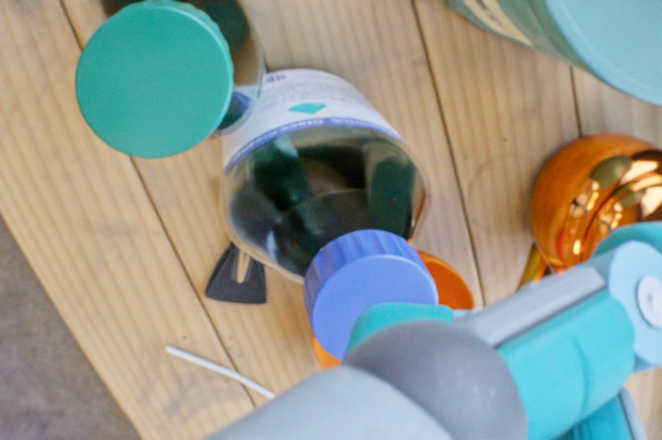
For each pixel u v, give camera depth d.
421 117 0.425
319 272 0.197
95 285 0.451
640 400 0.627
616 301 0.074
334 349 0.205
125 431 1.606
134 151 0.160
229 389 0.524
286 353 0.514
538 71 0.418
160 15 0.142
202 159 0.415
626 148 0.392
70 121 0.383
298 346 0.512
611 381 0.072
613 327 0.072
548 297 0.071
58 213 0.416
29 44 0.350
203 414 0.534
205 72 0.152
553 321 0.069
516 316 0.068
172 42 0.146
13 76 0.359
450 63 0.406
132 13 0.140
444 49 0.400
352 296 0.196
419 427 0.055
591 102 0.436
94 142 0.395
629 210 0.376
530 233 0.491
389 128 0.293
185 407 0.526
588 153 0.407
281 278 0.476
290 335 0.505
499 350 0.065
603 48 0.244
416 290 0.198
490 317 0.068
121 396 0.509
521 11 0.265
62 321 1.400
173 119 0.157
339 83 0.355
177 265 0.455
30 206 0.409
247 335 0.498
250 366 0.515
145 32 0.143
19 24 0.342
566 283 0.073
